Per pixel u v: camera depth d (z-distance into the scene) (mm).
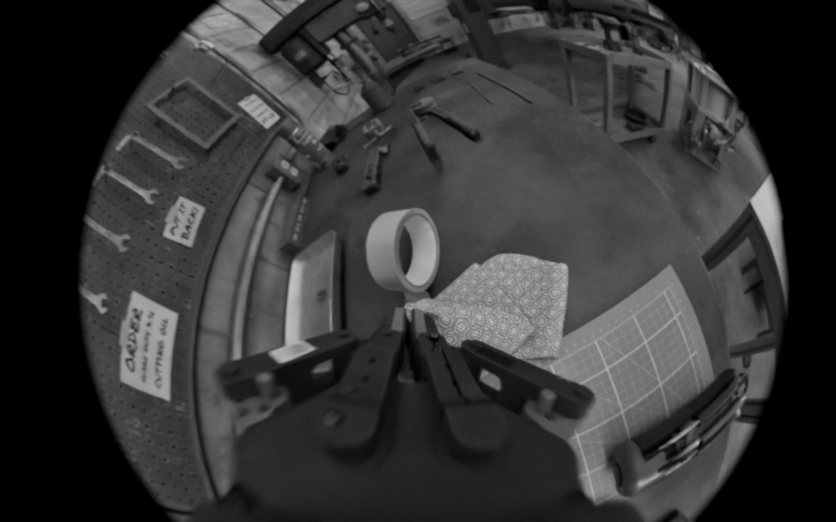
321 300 335
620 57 356
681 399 93
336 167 498
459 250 271
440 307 148
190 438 118
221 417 208
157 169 132
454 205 298
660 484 59
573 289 195
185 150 197
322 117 827
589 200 212
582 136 238
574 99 942
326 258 375
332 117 921
